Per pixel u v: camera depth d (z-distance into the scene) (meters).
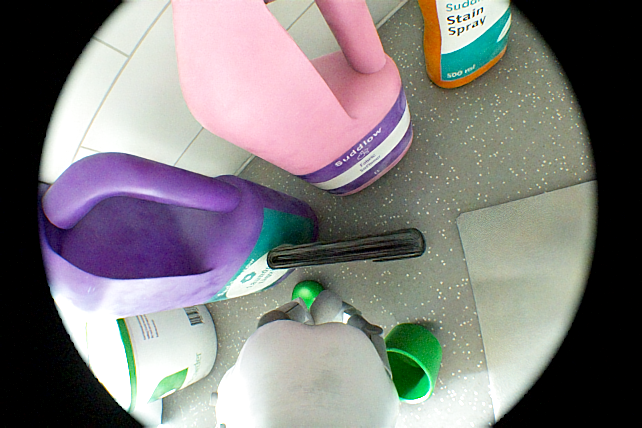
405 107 0.190
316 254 0.181
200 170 0.315
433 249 0.227
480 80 0.229
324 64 0.167
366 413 0.081
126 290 0.124
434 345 0.187
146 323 0.256
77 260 0.106
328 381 0.088
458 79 0.223
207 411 0.317
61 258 0.096
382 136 0.187
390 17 0.287
